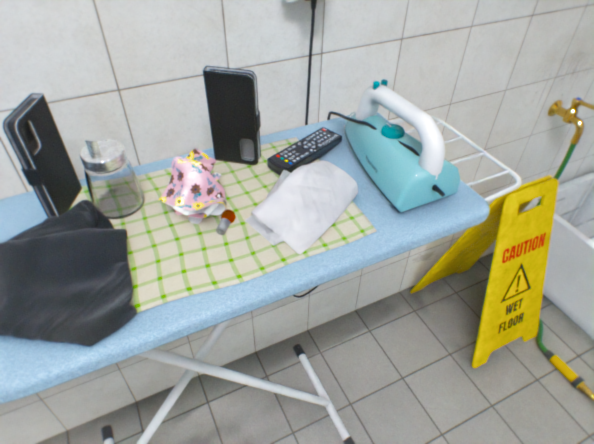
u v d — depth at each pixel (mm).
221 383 1425
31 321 539
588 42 1274
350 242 674
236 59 826
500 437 1320
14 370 510
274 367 1471
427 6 945
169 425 1325
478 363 1476
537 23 1130
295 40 856
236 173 795
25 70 683
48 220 671
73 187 723
